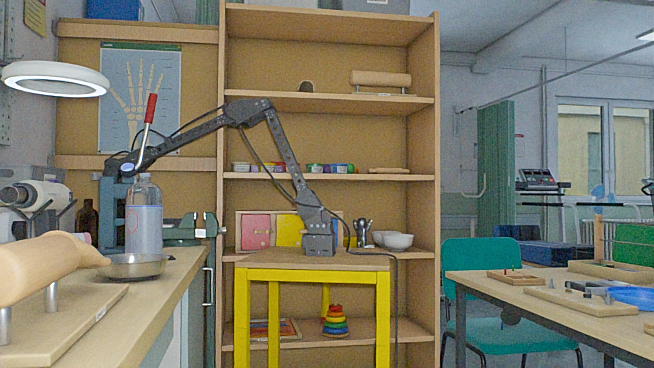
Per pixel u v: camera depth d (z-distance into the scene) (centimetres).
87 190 202.6
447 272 180.4
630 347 93.3
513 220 521.8
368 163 223.8
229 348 177.4
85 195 202.4
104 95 204.5
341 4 196.6
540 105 617.2
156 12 428.1
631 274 154.5
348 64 223.5
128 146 205.7
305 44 220.2
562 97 633.7
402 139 227.0
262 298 214.0
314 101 191.9
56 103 201.3
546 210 614.7
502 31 511.4
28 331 52.3
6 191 91.6
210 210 211.1
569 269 182.2
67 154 201.6
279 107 205.3
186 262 119.2
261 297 213.9
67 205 113.4
